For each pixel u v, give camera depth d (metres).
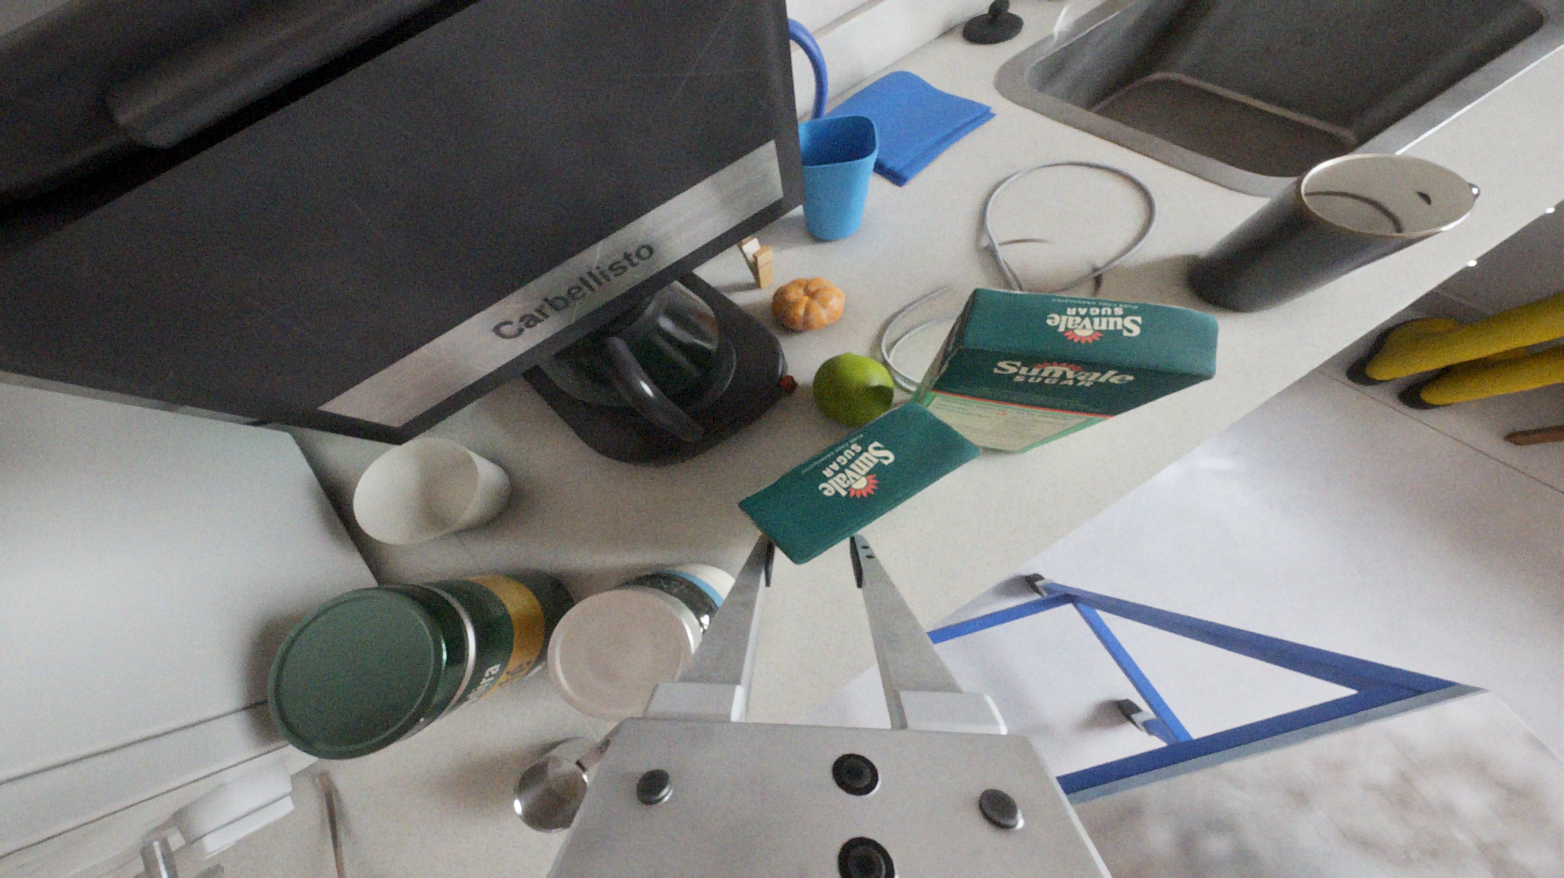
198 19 0.064
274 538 0.326
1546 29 0.382
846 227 0.402
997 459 0.333
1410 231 0.275
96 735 0.193
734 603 0.153
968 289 0.384
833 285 0.371
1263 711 0.933
